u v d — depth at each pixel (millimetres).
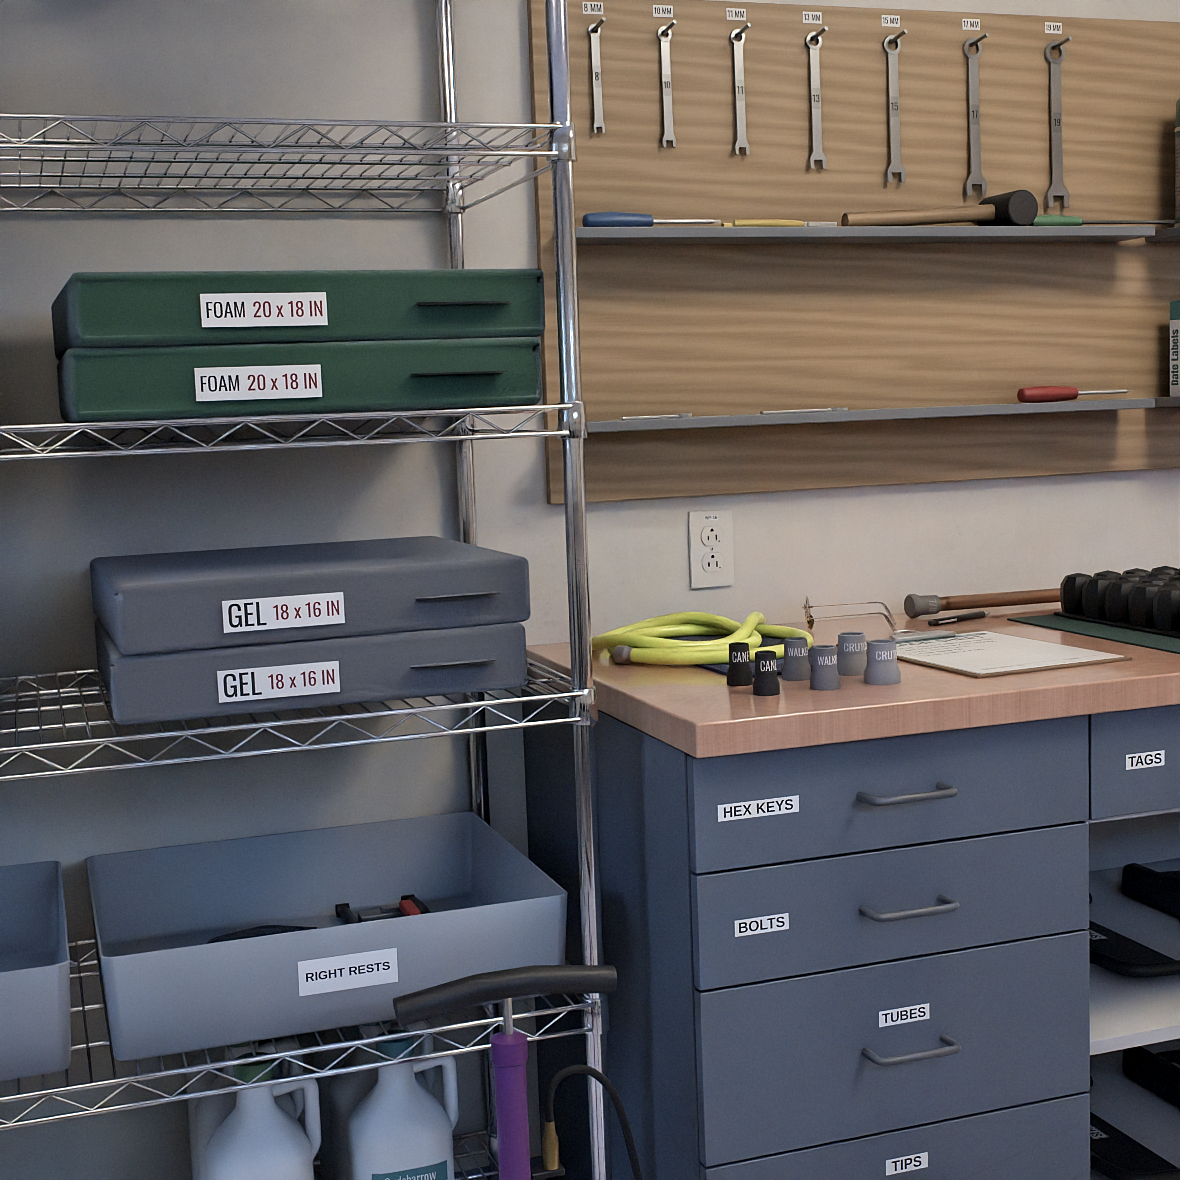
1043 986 1940
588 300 2330
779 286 2423
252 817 2261
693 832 1779
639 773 1923
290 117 2191
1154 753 1960
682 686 1978
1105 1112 2479
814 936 1834
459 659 1857
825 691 1909
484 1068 2405
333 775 2292
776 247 2416
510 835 2385
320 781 2287
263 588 1776
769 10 2378
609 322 2343
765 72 2385
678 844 1820
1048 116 2543
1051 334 2581
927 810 1866
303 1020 1824
